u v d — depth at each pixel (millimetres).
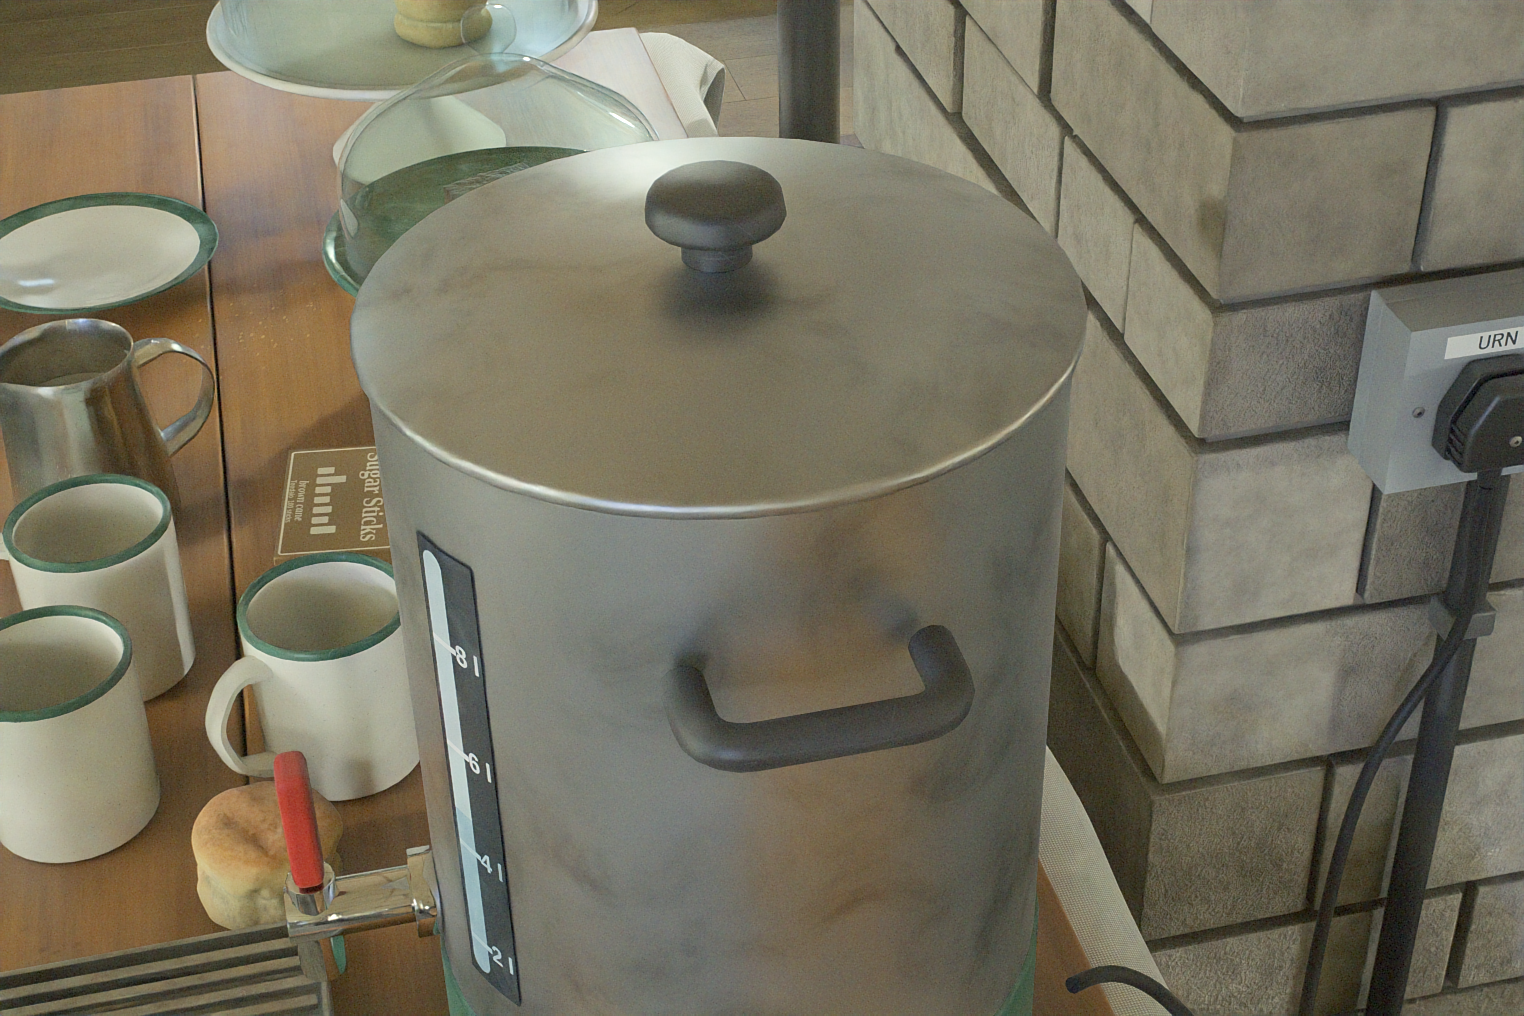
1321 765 1198
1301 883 1244
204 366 1280
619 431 682
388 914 868
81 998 959
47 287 1510
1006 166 1271
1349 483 1089
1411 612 1148
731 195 731
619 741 722
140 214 1581
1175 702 1144
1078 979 923
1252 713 1162
